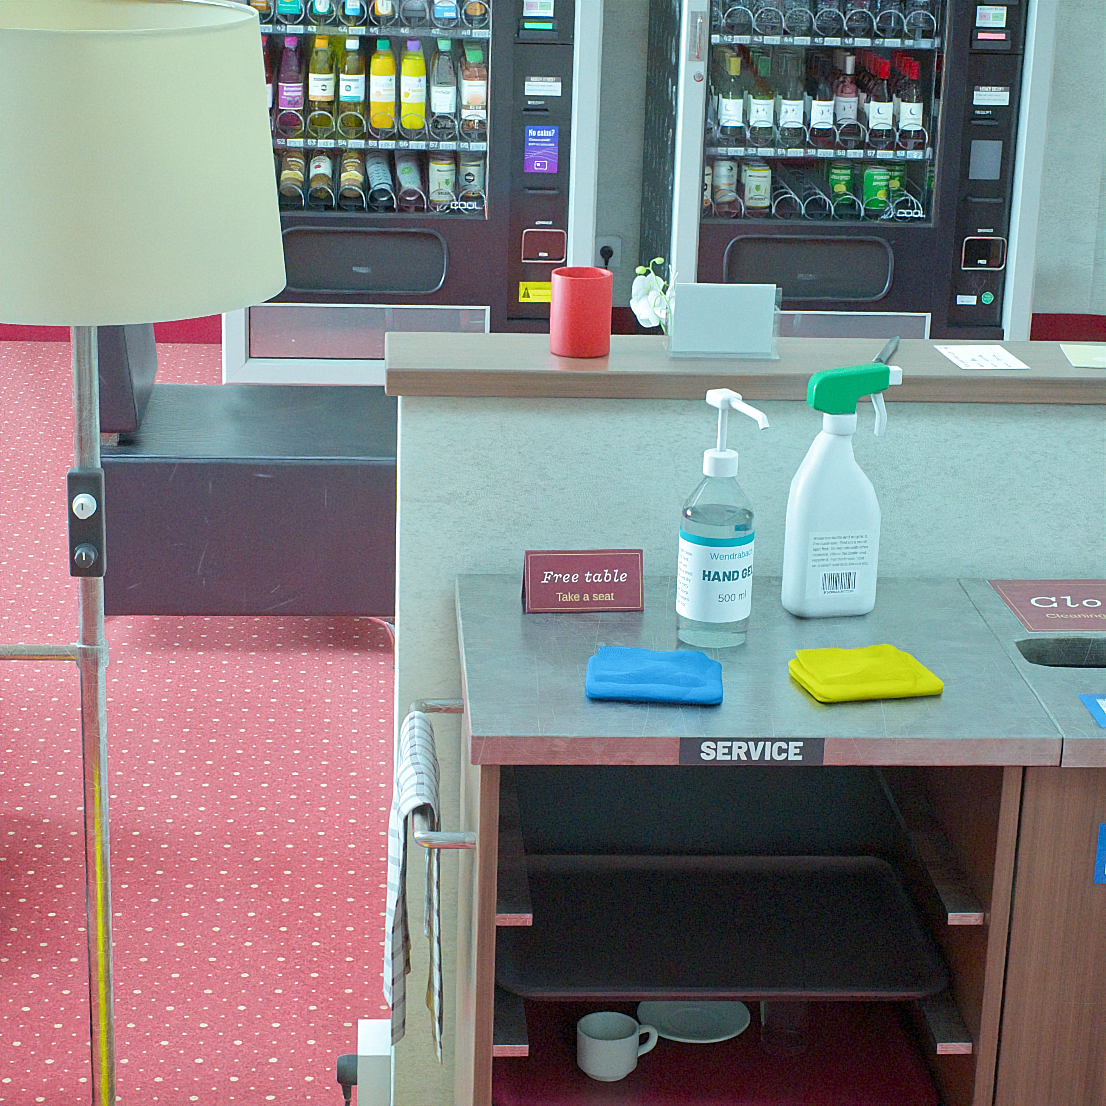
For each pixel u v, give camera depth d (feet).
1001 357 9.063
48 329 24.944
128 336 16.087
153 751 15.245
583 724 7.587
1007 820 7.729
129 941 12.887
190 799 14.589
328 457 16.247
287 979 12.551
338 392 17.780
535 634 8.322
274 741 15.449
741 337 8.959
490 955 7.754
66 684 16.246
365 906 13.346
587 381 8.709
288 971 12.631
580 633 8.344
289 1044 11.939
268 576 16.413
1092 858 7.786
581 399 8.778
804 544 8.462
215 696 16.125
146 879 13.575
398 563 8.921
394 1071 9.518
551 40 21.336
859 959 8.519
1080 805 7.729
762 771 9.157
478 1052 7.851
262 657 16.816
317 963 12.721
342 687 16.341
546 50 21.358
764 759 7.572
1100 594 8.867
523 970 8.372
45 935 12.922
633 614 8.538
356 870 13.759
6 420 22.190
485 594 8.687
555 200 21.747
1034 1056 7.981
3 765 14.976
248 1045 11.919
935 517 8.992
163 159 7.356
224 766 15.060
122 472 16.140
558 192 21.639
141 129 7.305
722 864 9.127
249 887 13.521
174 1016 12.162
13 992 12.340
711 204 22.485
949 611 8.664
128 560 16.312
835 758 7.587
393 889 8.417
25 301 7.342
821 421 8.858
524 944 8.550
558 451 8.829
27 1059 11.734
